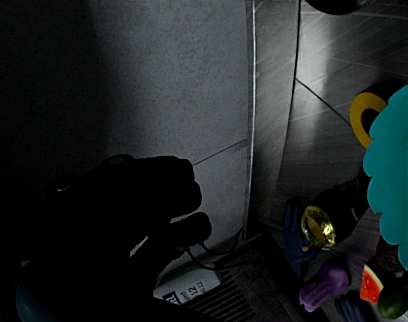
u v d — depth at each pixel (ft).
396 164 0.734
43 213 0.239
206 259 3.261
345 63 1.063
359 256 1.438
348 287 1.653
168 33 1.180
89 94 1.209
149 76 1.288
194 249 2.865
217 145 1.849
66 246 0.207
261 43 1.219
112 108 1.314
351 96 1.115
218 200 2.352
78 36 1.011
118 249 0.374
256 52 1.244
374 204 0.723
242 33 1.342
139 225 0.397
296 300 2.758
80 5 0.930
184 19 1.164
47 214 0.237
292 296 2.804
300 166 1.823
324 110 1.354
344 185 1.225
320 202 1.215
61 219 0.229
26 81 1.023
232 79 1.524
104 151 1.464
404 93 0.560
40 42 0.950
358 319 1.478
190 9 1.141
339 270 1.645
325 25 1.067
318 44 1.175
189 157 1.803
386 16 0.726
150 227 0.406
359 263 1.453
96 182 0.289
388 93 0.855
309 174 1.748
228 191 2.326
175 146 1.679
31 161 1.285
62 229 0.219
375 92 0.879
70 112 1.222
